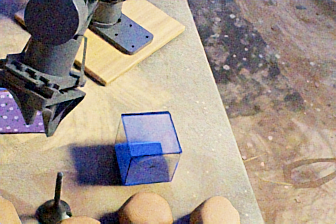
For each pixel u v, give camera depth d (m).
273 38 2.438
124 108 0.979
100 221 0.831
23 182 0.848
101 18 1.051
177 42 1.115
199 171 0.924
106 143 0.923
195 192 0.896
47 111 0.682
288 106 2.187
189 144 0.956
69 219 0.768
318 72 2.353
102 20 1.055
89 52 1.030
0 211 0.739
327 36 2.519
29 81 0.662
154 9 1.144
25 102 0.745
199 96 1.033
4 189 0.834
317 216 1.884
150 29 1.103
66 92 0.725
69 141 0.912
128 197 0.867
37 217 0.816
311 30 2.526
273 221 1.838
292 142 2.074
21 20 1.056
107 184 0.874
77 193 0.853
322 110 2.213
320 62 2.397
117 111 0.972
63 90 0.727
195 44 1.122
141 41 1.061
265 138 2.061
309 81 2.306
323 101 2.246
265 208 1.864
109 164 0.899
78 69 1.017
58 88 0.668
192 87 1.044
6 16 1.069
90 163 0.892
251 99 2.169
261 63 2.314
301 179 1.971
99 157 0.903
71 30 0.600
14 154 0.876
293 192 1.928
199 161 0.937
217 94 1.045
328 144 2.103
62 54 0.679
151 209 0.800
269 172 1.964
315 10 2.629
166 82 1.039
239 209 0.892
